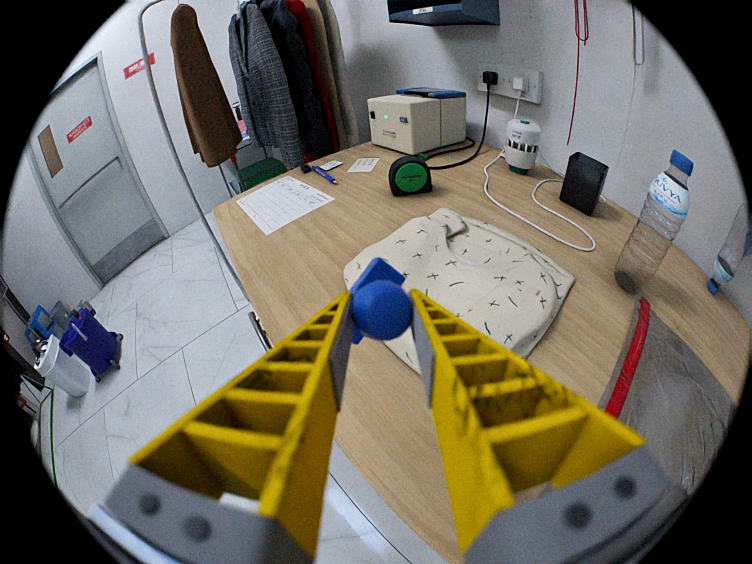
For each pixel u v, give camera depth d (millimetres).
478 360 64
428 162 549
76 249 1292
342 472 760
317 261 349
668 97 170
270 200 496
